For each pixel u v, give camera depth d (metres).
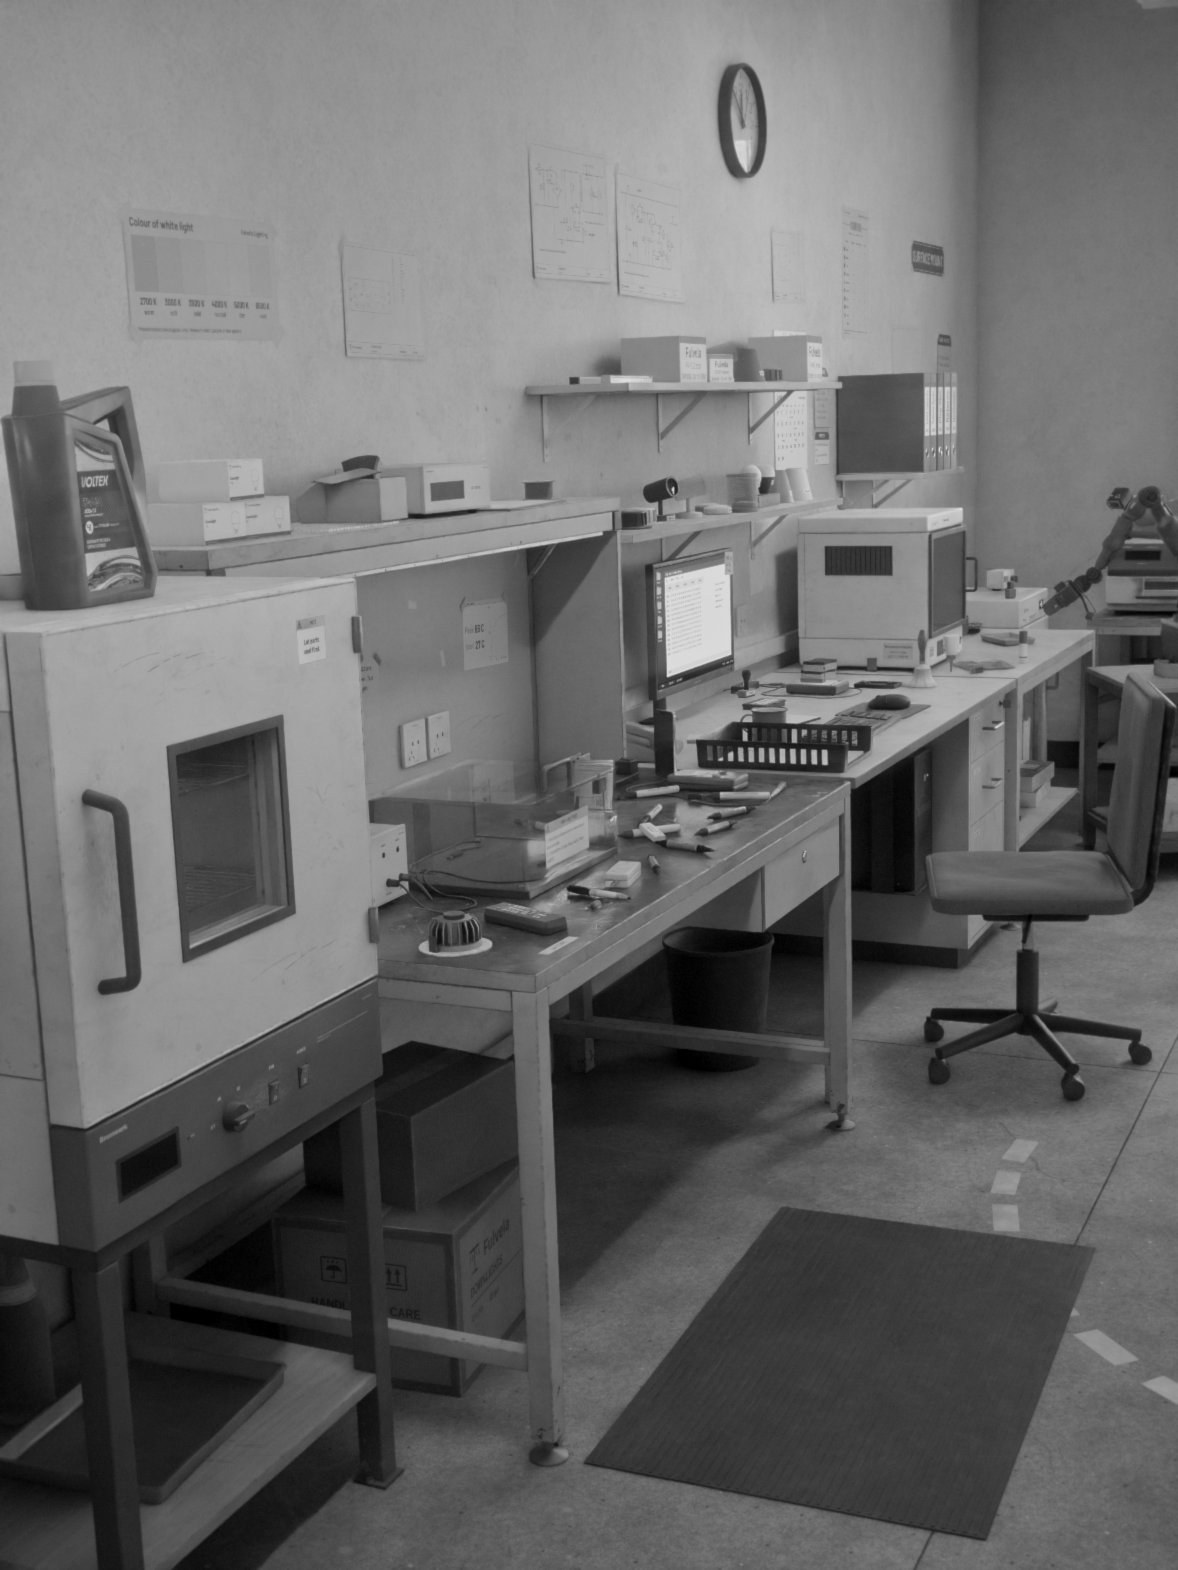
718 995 4.534
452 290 4.007
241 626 2.402
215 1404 2.743
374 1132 2.779
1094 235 7.754
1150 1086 4.397
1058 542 8.042
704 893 3.342
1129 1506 2.740
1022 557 8.115
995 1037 4.515
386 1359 2.844
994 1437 2.928
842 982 4.134
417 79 3.836
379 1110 3.147
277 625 2.473
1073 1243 3.596
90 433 2.303
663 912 3.180
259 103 3.358
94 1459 2.285
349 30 3.605
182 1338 2.951
